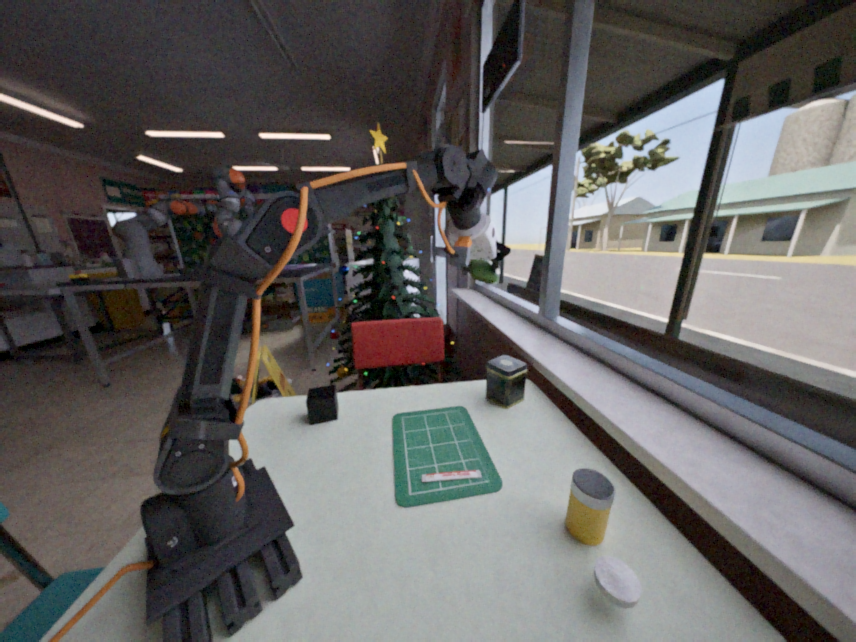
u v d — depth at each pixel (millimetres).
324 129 4793
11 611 868
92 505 1232
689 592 302
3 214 4340
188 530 309
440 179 440
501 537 364
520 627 278
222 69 3098
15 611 868
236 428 297
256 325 294
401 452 513
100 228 6030
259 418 628
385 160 6669
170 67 3035
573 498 353
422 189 416
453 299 2499
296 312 4277
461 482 446
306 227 307
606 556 308
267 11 2237
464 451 512
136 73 3119
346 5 2307
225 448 302
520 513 396
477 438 545
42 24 2397
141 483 1345
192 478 286
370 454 513
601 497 327
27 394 2208
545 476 457
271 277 283
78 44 2648
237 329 304
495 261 636
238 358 2841
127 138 4939
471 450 514
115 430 1745
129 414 1913
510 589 309
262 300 3695
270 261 291
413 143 5401
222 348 295
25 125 4303
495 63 1249
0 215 4306
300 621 286
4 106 3722
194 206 2470
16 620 489
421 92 3597
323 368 2568
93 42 2629
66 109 3860
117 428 1765
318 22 2477
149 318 4569
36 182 4976
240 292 286
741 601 293
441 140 2656
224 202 2150
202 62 2970
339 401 690
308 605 299
